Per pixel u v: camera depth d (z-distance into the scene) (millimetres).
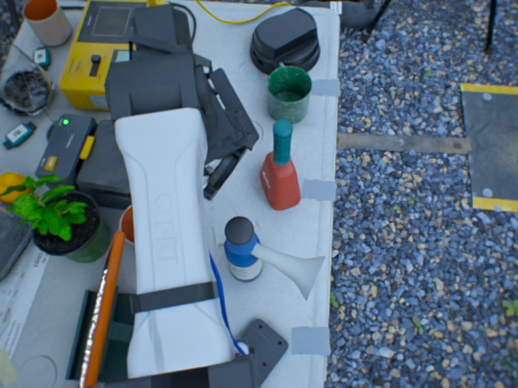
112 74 336
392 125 1750
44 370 704
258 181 835
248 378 259
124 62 346
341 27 1940
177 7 1043
